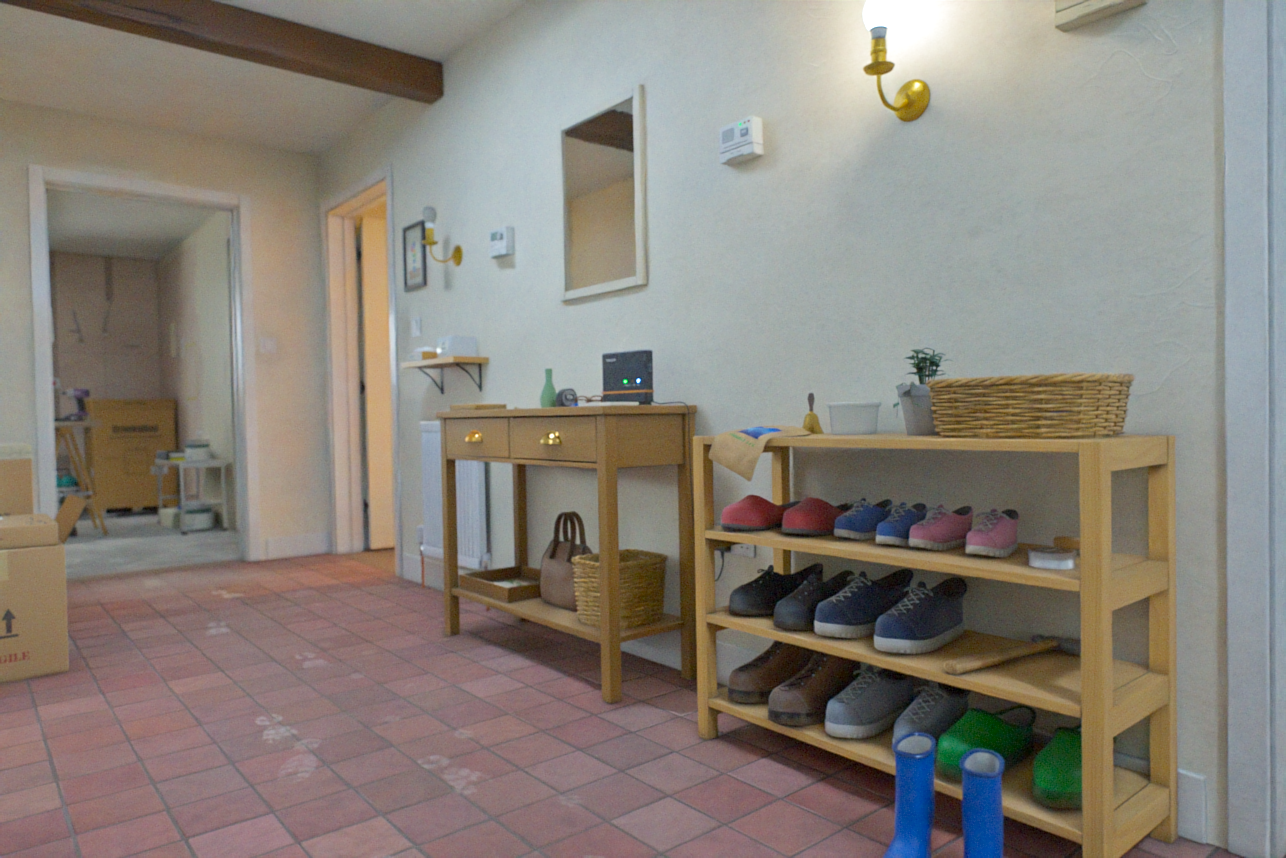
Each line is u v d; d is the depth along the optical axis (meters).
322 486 4.893
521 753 1.929
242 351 4.614
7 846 1.547
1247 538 1.406
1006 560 1.502
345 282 4.846
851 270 2.023
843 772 1.792
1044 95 1.657
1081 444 1.304
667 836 1.534
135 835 1.579
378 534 4.940
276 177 4.724
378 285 4.935
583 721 2.120
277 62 3.250
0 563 2.523
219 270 6.122
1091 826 1.309
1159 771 1.483
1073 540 1.521
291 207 4.776
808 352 2.131
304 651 2.814
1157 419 1.518
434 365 3.526
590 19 2.804
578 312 2.905
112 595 3.800
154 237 6.936
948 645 1.676
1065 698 1.359
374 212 5.085
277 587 3.908
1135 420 1.547
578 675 2.502
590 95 2.816
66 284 7.444
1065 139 1.629
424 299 3.842
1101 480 1.283
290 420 4.777
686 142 2.459
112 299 7.665
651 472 2.625
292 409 4.784
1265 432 1.383
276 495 4.730
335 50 3.329
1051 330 1.660
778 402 2.214
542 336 3.086
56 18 3.173
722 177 2.349
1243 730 1.418
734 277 2.324
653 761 1.868
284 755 1.941
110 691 2.432
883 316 1.957
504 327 3.296
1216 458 1.449
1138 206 1.532
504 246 3.199
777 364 2.213
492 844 1.521
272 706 2.279
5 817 1.661
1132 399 1.549
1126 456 1.346
